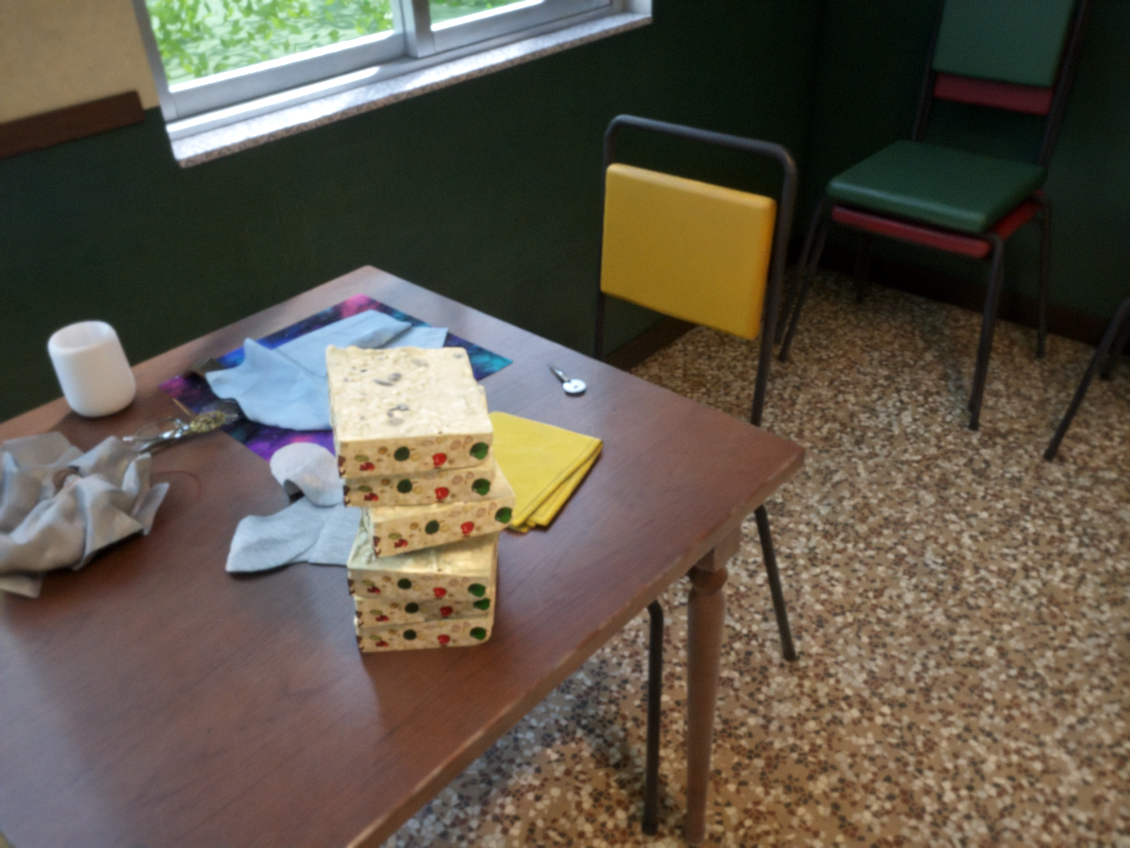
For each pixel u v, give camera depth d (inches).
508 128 78.22
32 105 51.41
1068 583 74.59
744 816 59.34
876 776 61.24
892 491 84.95
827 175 116.82
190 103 62.98
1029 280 105.62
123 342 60.00
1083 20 85.60
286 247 66.44
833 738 63.77
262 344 51.71
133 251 58.41
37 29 50.31
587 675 69.21
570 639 33.05
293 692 31.68
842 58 108.84
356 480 28.67
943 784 60.54
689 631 47.53
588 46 81.83
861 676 67.97
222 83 64.12
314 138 65.04
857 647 70.21
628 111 88.88
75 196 54.73
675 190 57.37
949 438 91.13
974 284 109.91
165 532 38.90
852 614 72.94
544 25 81.69
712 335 109.80
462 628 32.55
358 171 68.68
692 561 37.07
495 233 81.43
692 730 51.59
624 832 58.82
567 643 32.91
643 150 92.65
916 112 98.11
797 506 83.84
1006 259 106.33
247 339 49.30
